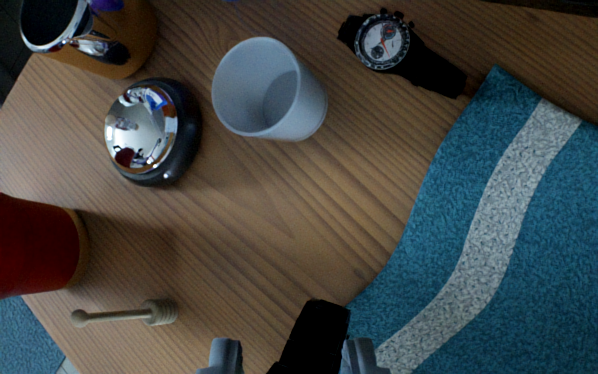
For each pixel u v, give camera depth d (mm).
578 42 408
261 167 493
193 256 511
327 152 473
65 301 561
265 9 504
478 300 417
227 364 230
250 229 493
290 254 478
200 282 506
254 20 507
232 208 500
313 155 477
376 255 452
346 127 469
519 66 423
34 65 603
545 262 402
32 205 508
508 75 420
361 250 457
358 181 462
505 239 414
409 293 434
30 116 599
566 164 401
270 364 477
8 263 456
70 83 580
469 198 424
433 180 434
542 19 419
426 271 431
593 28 405
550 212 404
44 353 1729
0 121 617
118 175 547
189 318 508
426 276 431
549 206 404
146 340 522
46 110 590
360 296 447
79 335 552
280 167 487
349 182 465
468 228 423
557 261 399
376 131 460
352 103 469
